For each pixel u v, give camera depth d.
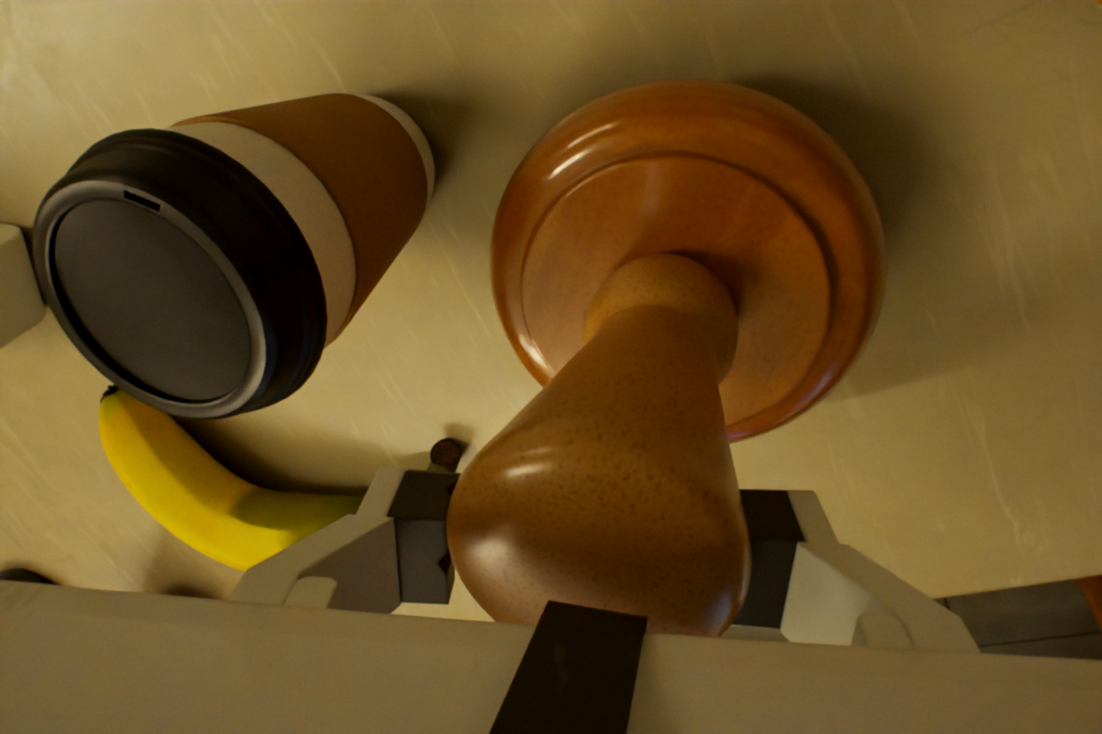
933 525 0.252
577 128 0.180
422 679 0.082
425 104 0.231
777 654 0.085
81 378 0.341
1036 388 0.220
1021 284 0.207
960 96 0.189
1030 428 0.226
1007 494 0.239
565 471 0.104
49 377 0.348
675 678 0.082
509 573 0.115
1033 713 0.077
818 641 0.117
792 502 0.128
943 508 0.248
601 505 0.104
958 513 0.247
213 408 0.168
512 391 0.275
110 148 0.151
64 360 0.339
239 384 0.161
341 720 0.077
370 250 0.184
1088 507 0.233
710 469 0.107
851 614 0.110
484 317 0.263
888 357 0.228
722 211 0.172
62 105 0.270
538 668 0.079
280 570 0.110
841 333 0.182
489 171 0.236
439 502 0.128
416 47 0.223
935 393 0.229
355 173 0.183
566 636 0.085
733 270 0.178
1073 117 0.184
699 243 0.177
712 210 0.172
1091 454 0.224
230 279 0.146
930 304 0.217
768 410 0.198
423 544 0.126
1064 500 0.234
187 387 0.170
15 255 0.297
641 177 0.173
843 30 0.189
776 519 0.124
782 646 0.087
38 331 0.334
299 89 0.240
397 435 0.302
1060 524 0.239
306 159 0.169
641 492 0.102
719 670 0.083
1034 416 0.224
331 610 0.093
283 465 0.330
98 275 0.160
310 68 0.236
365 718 0.077
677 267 0.167
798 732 0.075
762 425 0.201
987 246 0.205
